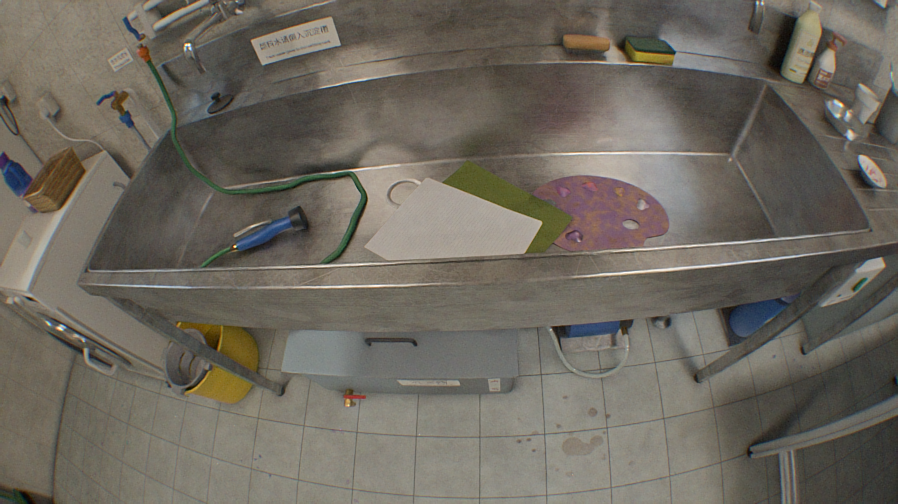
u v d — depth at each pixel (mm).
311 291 402
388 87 683
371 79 667
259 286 407
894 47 370
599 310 521
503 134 771
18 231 719
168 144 731
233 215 834
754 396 912
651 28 604
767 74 581
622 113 703
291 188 856
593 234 663
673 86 632
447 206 751
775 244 344
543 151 803
